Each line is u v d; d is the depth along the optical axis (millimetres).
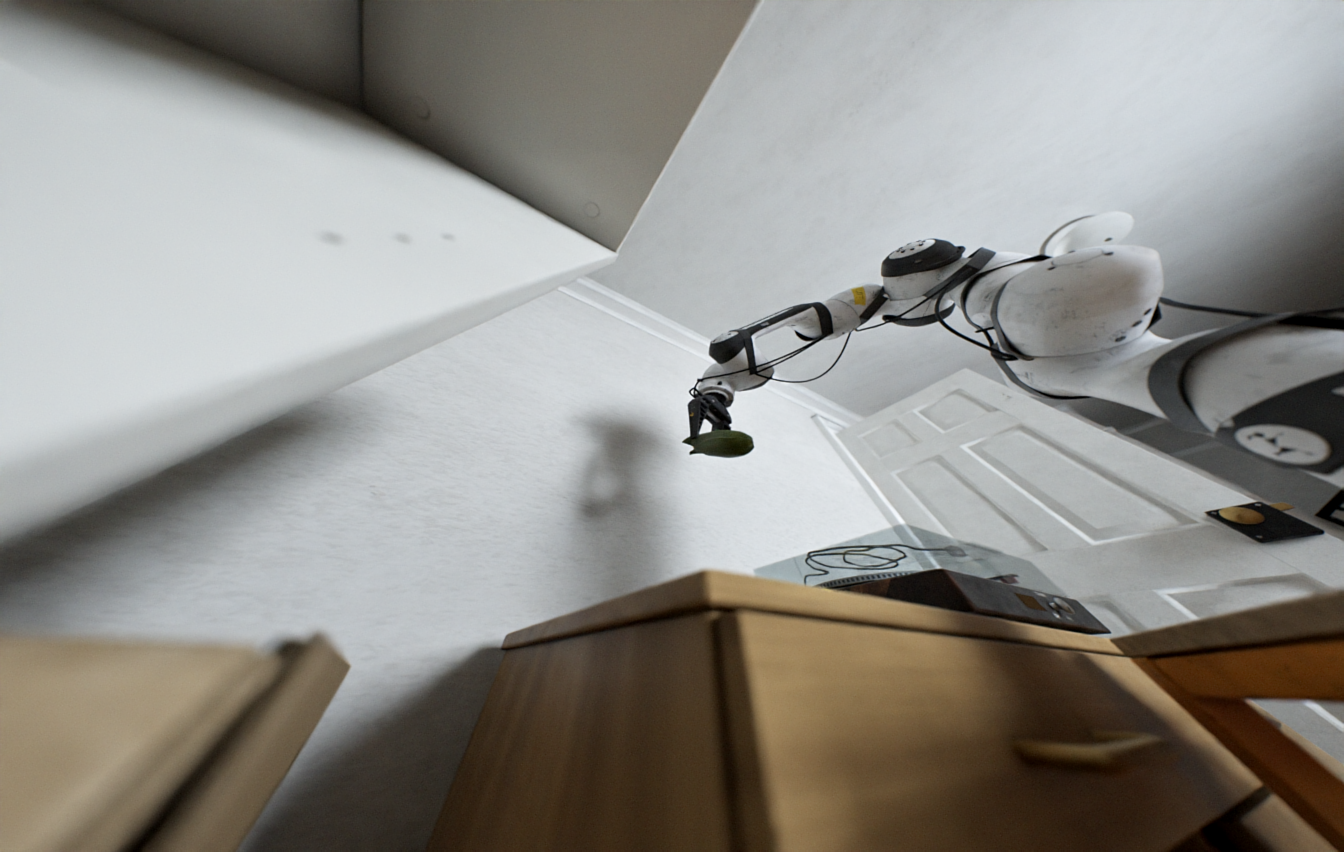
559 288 1555
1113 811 146
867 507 1316
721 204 1575
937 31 1152
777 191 1531
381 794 269
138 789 54
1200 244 1698
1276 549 724
